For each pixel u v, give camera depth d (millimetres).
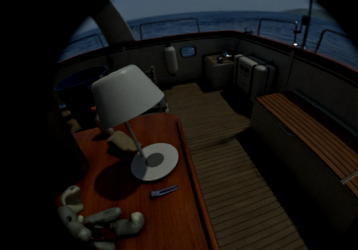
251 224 1067
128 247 374
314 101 1489
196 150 1640
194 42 2648
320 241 925
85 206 459
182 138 667
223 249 953
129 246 376
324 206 987
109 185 523
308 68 1449
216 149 1639
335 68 1169
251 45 2291
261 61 2040
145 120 820
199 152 1617
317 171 1004
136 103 346
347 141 1041
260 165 1459
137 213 404
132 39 2318
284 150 1321
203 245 380
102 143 695
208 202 1209
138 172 545
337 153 969
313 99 1495
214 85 2661
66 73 2216
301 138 1090
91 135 745
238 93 2596
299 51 1471
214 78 2576
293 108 1394
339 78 1164
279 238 979
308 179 1105
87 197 485
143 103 355
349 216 782
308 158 1065
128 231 378
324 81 1317
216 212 1147
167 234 403
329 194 930
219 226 1069
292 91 1665
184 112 2216
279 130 1326
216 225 1075
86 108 1438
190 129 1915
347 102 1151
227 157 1550
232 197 1232
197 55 2815
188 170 564
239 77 2360
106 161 609
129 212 450
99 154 641
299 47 1484
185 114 2175
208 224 402
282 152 1355
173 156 596
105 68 1618
